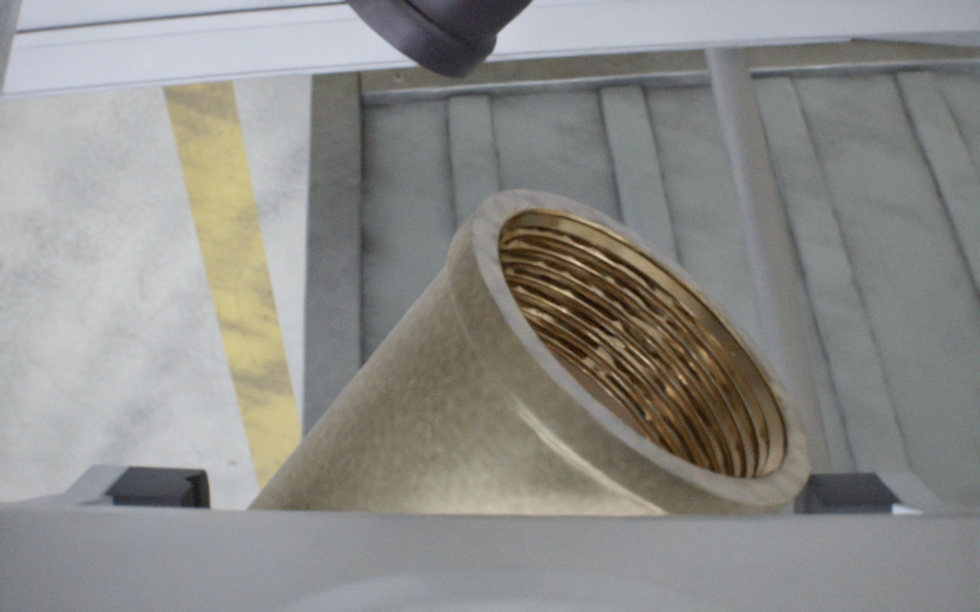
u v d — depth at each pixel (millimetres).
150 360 2057
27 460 2202
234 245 1910
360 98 1575
